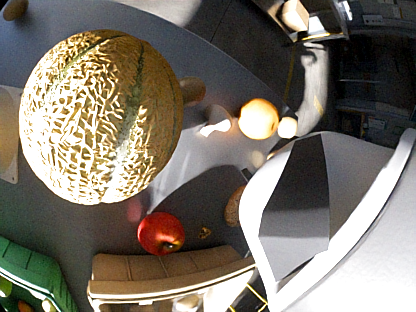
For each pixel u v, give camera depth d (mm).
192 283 168
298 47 1676
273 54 1421
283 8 1038
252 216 52
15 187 83
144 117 67
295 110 1861
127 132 63
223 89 231
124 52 55
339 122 3510
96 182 61
